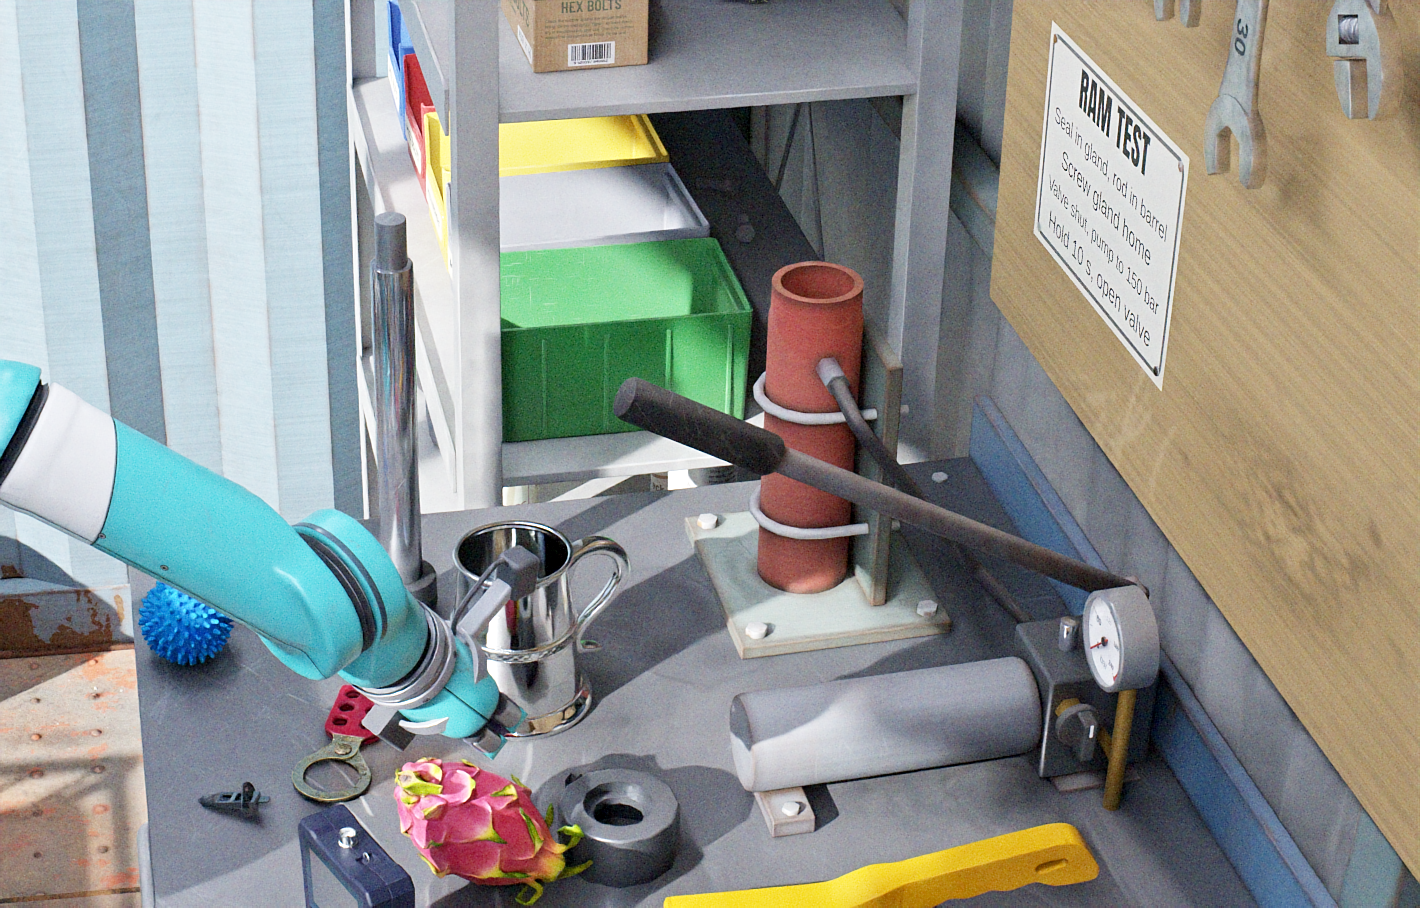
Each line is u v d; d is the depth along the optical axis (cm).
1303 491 139.4
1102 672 155.2
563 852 153.9
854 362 176.0
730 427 149.1
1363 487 132.1
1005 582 185.4
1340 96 124.4
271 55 294.3
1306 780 159.0
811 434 176.6
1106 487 193.0
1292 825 160.8
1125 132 162.9
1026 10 179.8
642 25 201.6
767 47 207.1
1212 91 149.2
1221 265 149.2
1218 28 147.8
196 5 293.5
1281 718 164.7
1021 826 158.1
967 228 208.4
